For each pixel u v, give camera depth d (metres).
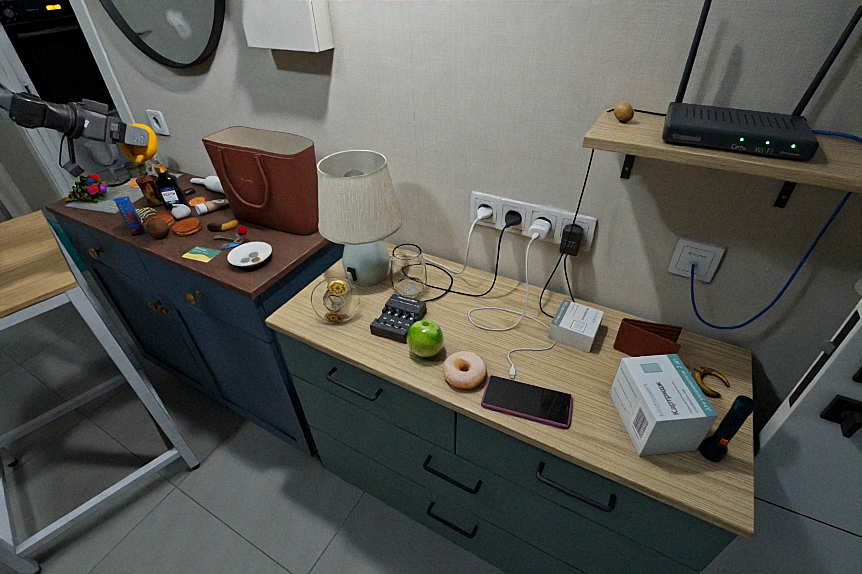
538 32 0.776
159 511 1.444
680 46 0.685
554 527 0.903
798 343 0.851
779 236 0.764
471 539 1.155
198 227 1.236
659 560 0.784
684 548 0.728
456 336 0.947
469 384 0.816
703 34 0.662
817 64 0.615
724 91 0.689
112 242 1.289
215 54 1.200
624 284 0.972
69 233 1.446
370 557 1.322
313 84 1.091
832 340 0.628
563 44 0.767
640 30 0.700
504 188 0.988
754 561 0.932
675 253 0.867
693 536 0.699
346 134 1.129
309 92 1.112
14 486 1.518
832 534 0.789
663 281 0.922
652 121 0.712
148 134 0.920
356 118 1.084
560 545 0.934
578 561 0.935
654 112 0.749
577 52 0.763
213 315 1.208
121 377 1.739
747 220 0.776
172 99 1.409
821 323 0.809
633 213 0.874
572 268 1.017
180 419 1.735
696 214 0.815
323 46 0.969
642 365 0.738
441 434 0.918
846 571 0.824
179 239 1.205
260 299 1.054
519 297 1.045
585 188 0.894
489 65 0.851
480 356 0.899
